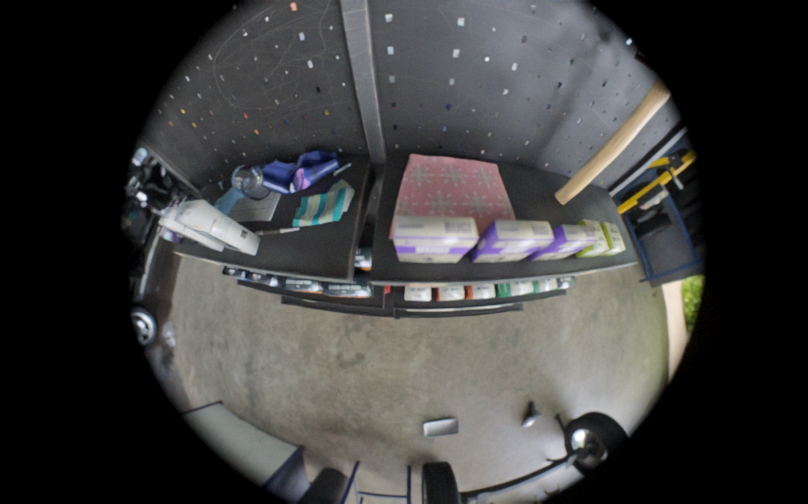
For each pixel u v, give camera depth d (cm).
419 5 9.5
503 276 24.9
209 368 64.6
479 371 88.7
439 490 27.0
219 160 27.9
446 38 13.9
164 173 79.1
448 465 45.3
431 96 23.4
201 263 109.4
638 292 100.5
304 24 9.5
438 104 24.8
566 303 105.4
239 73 12.0
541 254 22.8
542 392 76.0
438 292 51.9
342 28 11.6
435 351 95.6
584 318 98.1
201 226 13.3
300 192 31.4
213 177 32.9
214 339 79.4
